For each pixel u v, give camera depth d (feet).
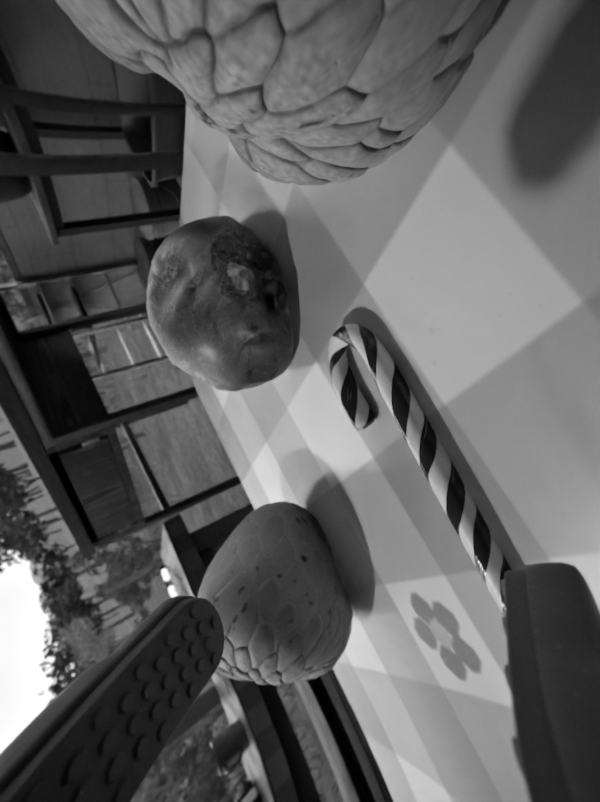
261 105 0.269
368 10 0.224
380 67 0.251
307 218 0.629
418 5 0.234
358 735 4.651
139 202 6.323
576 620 0.179
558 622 0.179
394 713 0.975
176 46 0.248
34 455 3.137
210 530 4.748
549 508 0.447
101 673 0.266
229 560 0.858
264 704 4.050
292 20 0.223
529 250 0.376
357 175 0.367
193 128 0.843
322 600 0.818
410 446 0.545
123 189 6.704
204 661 0.314
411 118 0.309
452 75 0.294
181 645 0.304
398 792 1.114
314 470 0.901
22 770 0.229
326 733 5.796
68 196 6.370
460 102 0.385
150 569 21.223
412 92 0.280
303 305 0.718
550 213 0.352
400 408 0.542
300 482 0.987
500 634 0.578
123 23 0.252
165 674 0.286
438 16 0.244
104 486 3.697
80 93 5.395
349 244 0.571
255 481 1.278
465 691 0.698
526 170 0.357
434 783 0.915
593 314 0.350
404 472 0.637
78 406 3.516
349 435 0.733
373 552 0.802
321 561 0.863
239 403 1.164
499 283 0.410
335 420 0.756
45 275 7.389
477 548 0.509
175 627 0.303
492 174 0.381
